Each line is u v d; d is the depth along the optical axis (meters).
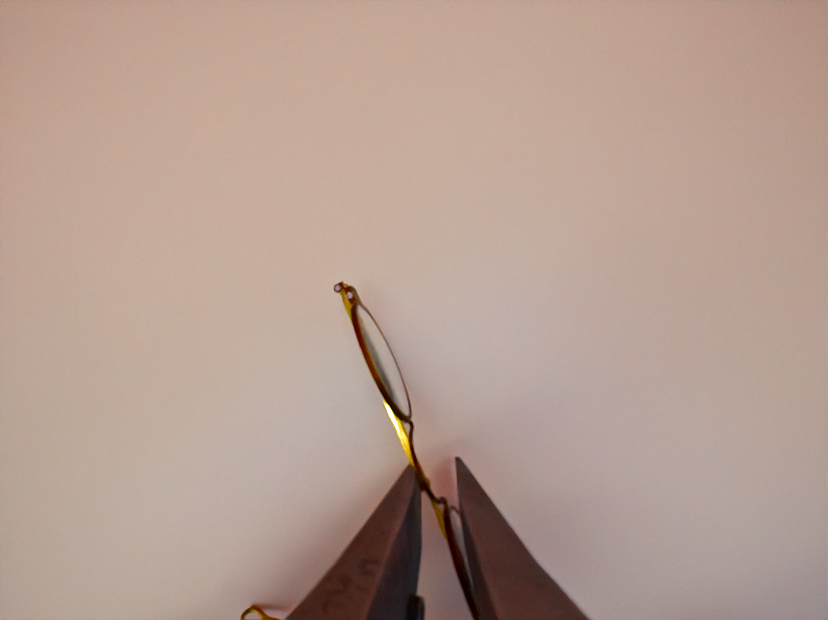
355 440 0.107
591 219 0.116
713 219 0.112
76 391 0.119
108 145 0.142
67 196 0.138
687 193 0.115
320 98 0.137
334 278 0.120
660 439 0.099
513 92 0.130
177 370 0.117
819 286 0.105
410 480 0.083
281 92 0.140
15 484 0.114
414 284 0.117
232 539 0.104
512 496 0.100
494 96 0.130
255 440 0.110
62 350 0.123
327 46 0.143
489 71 0.133
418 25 0.141
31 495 0.112
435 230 0.120
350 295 0.101
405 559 0.070
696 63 0.126
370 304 0.116
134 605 0.102
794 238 0.109
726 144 0.118
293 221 0.126
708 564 0.092
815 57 0.122
